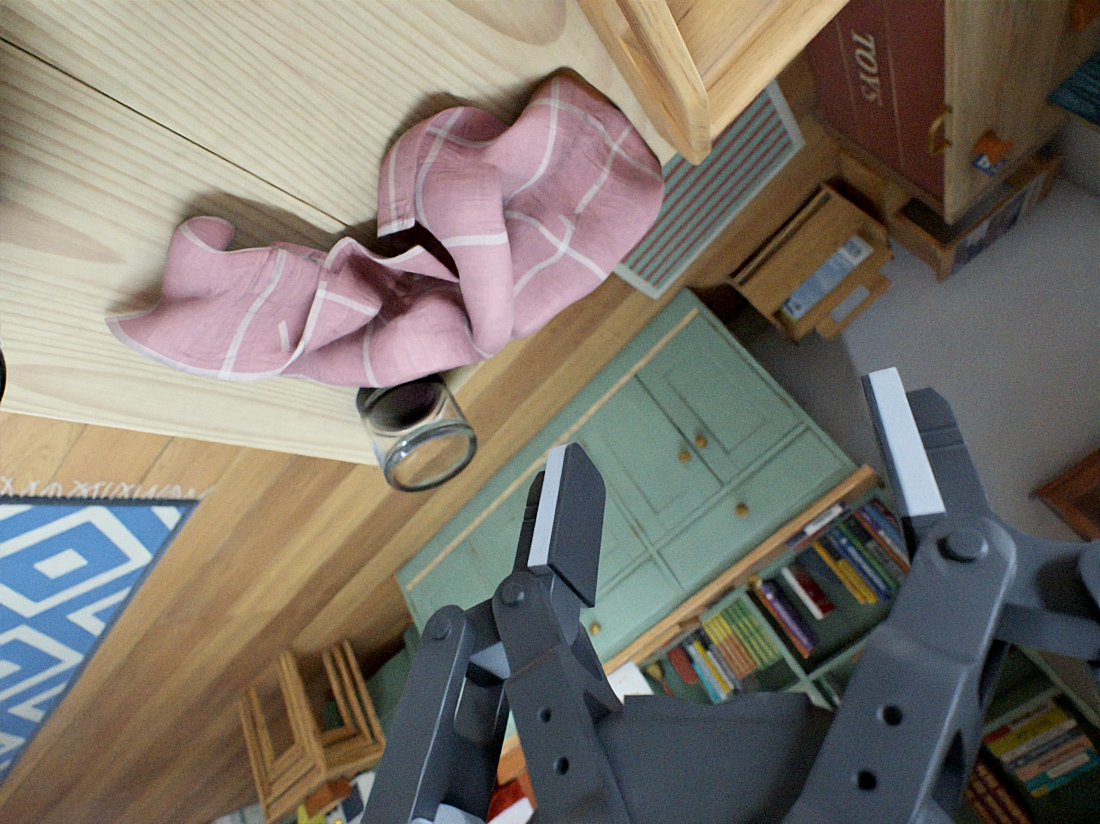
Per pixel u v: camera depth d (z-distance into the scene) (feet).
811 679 5.678
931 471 0.354
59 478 4.157
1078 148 5.438
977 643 0.275
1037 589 0.291
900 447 0.360
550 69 0.976
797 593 6.537
